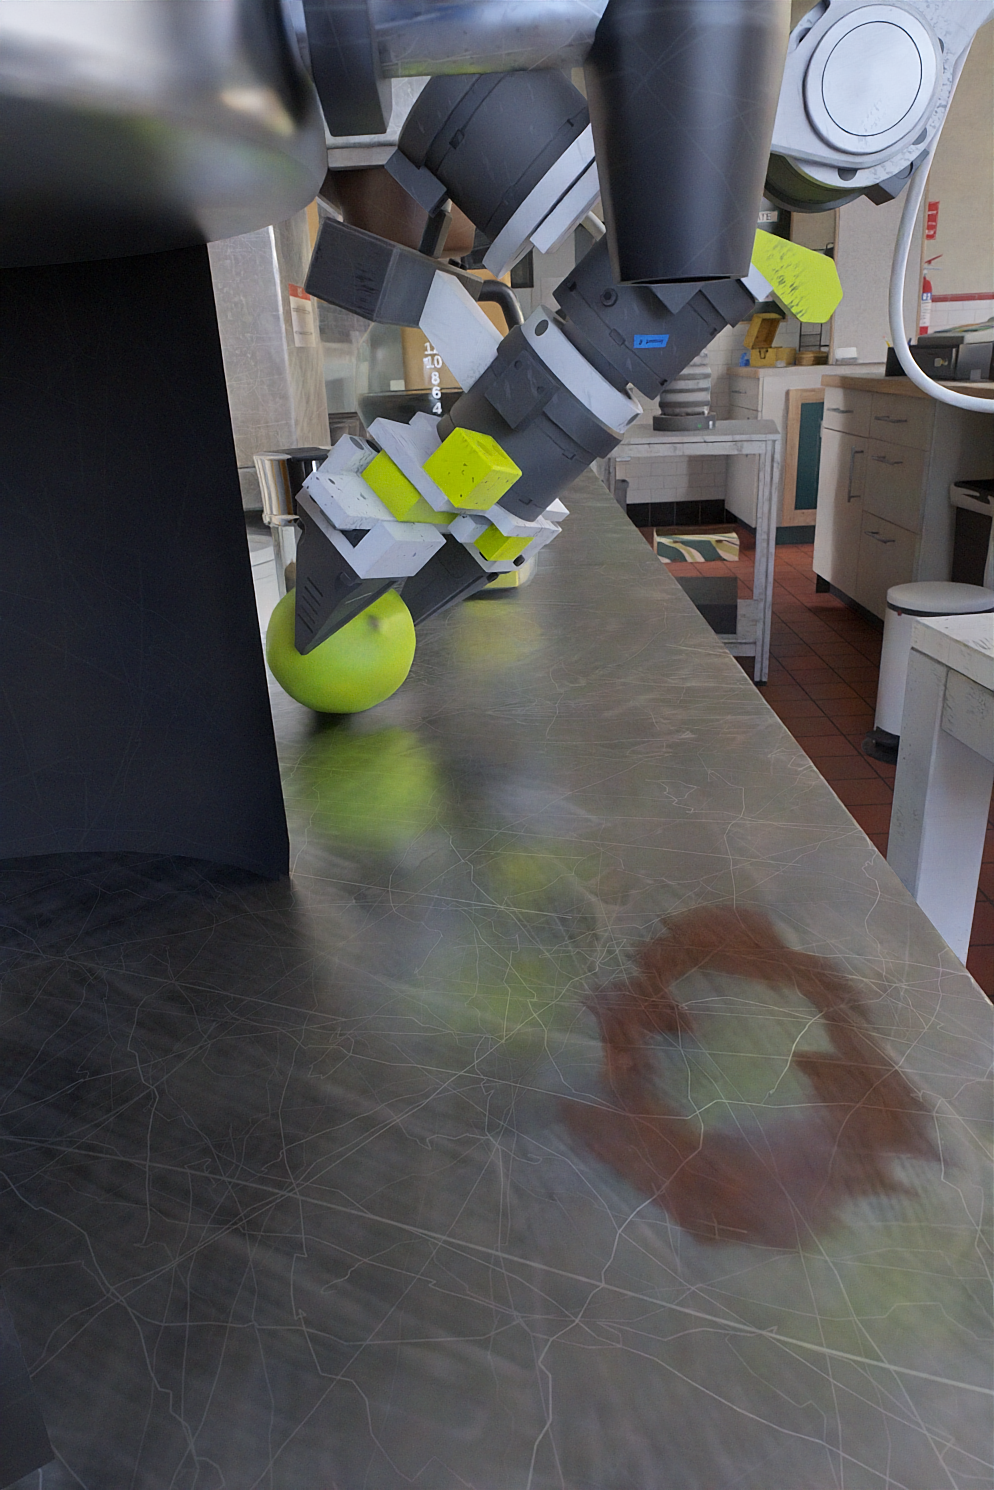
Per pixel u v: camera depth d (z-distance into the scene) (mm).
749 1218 192
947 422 3067
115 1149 217
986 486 3081
